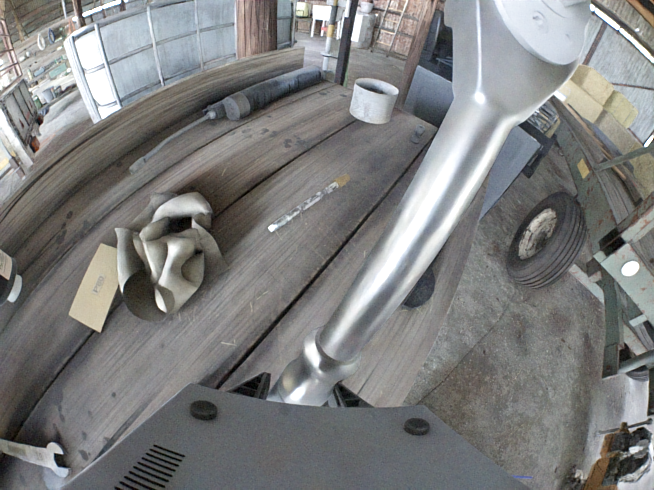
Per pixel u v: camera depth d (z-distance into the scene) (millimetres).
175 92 383
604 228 481
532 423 780
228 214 312
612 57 1638
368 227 329
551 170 2519
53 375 132
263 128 441
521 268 1120
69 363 151
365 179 386
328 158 406
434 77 889
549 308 1233
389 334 247
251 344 223
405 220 57
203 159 371
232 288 254
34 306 167
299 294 265
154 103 357
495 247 1481
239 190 339
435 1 1270
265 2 492
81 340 173
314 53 3639
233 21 797
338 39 4831
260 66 522
